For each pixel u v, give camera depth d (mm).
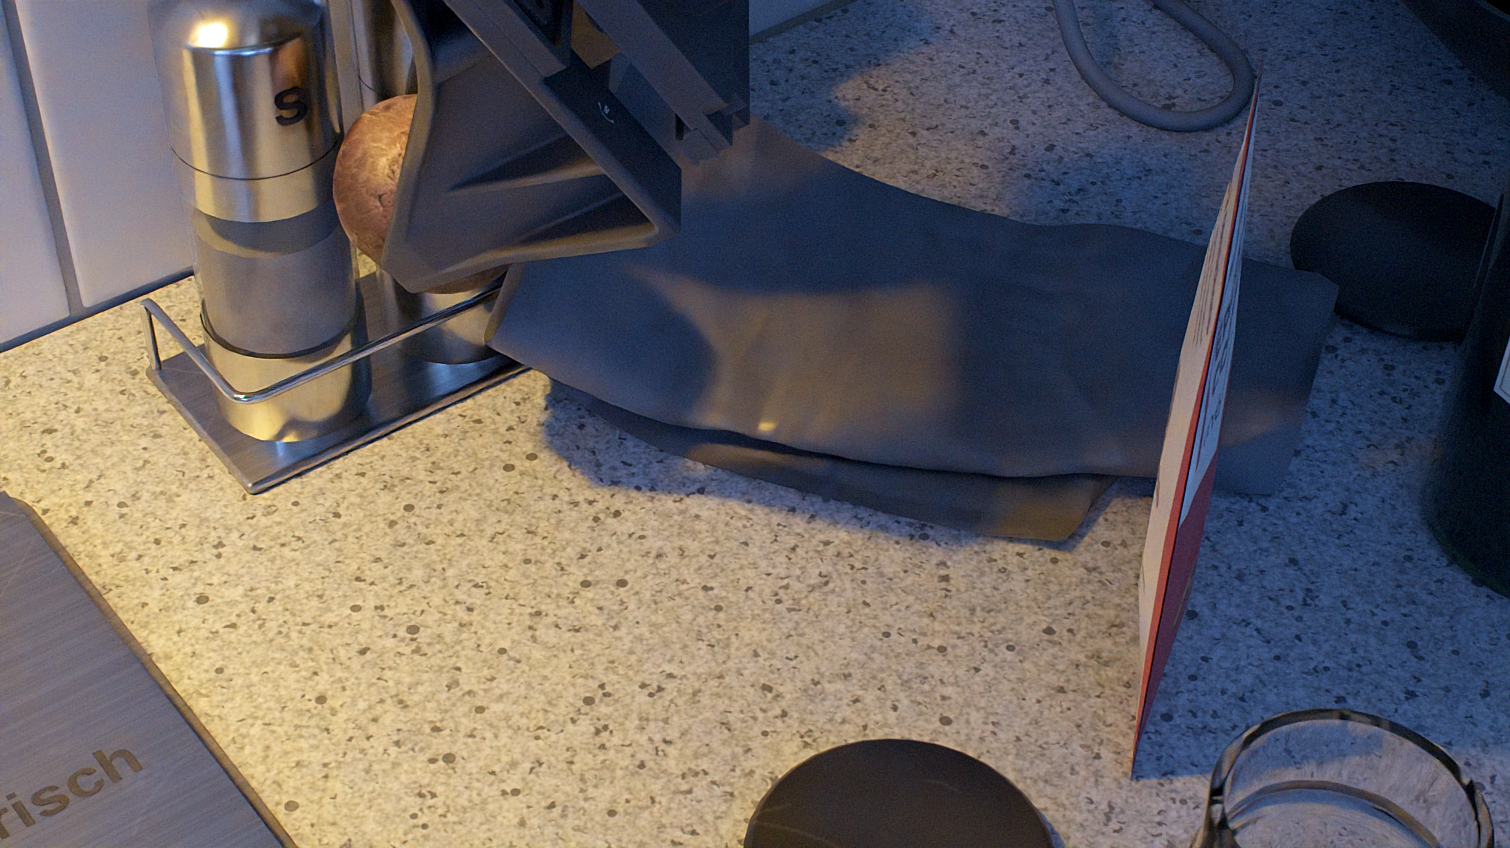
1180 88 810
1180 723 615
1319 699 622
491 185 563
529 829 589
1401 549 660
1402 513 670
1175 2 835
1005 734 612
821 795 583
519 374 705
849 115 797
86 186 695
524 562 652
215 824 579
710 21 551
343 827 588
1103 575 651
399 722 612
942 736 611
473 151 562
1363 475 680
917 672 626
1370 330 724
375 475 675
